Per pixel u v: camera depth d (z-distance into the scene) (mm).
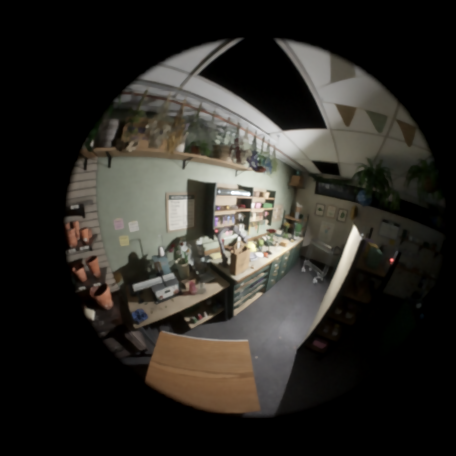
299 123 1037
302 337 1446
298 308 2056
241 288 1723
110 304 625
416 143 403
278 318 1826
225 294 1528
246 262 1656
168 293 1045
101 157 510
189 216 1519
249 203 2077
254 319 1775
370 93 306
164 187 1170
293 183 3340
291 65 330
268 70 401
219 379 450
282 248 2510
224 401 289
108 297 621
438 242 1146
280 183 3048
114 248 830
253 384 444
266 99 729
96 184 553
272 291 2494
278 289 2569
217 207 1716
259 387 715
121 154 630
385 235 2374
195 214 1582
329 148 1478
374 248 867
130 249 990
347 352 1031
